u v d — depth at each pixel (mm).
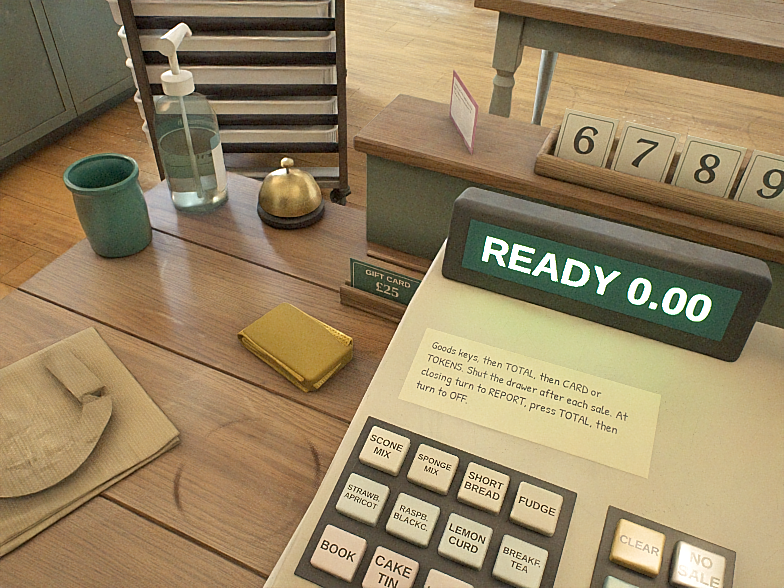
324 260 754
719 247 587
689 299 402
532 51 3591
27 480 517
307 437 572
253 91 2100
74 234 2257
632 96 3209
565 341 422
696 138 588
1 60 2330
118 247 732
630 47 1829
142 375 618
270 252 762
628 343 421
